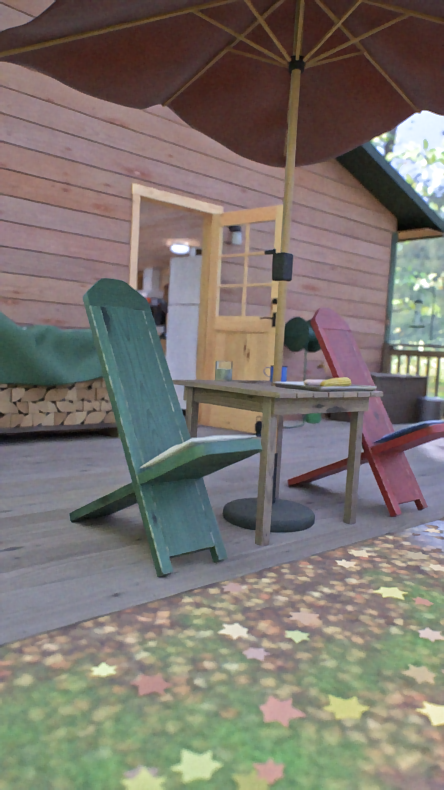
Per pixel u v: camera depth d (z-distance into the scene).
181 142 5.336
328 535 2.477
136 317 2.358
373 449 2.880
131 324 2.324
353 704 1.298
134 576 1.927
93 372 4.428
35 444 4.244
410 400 6.983
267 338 5.268
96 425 4.594
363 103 3.084
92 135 4.768
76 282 4.798
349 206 6.972
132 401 2.151
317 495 3.169
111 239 4.966
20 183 4.427
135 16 2.526
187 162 5.399
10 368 4.030
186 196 5.427
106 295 2.316
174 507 2.049
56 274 4.677
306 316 6.659
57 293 4.697
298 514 2.573
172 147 5.278
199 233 7.534
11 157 4.367
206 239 5.765
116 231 4.989
